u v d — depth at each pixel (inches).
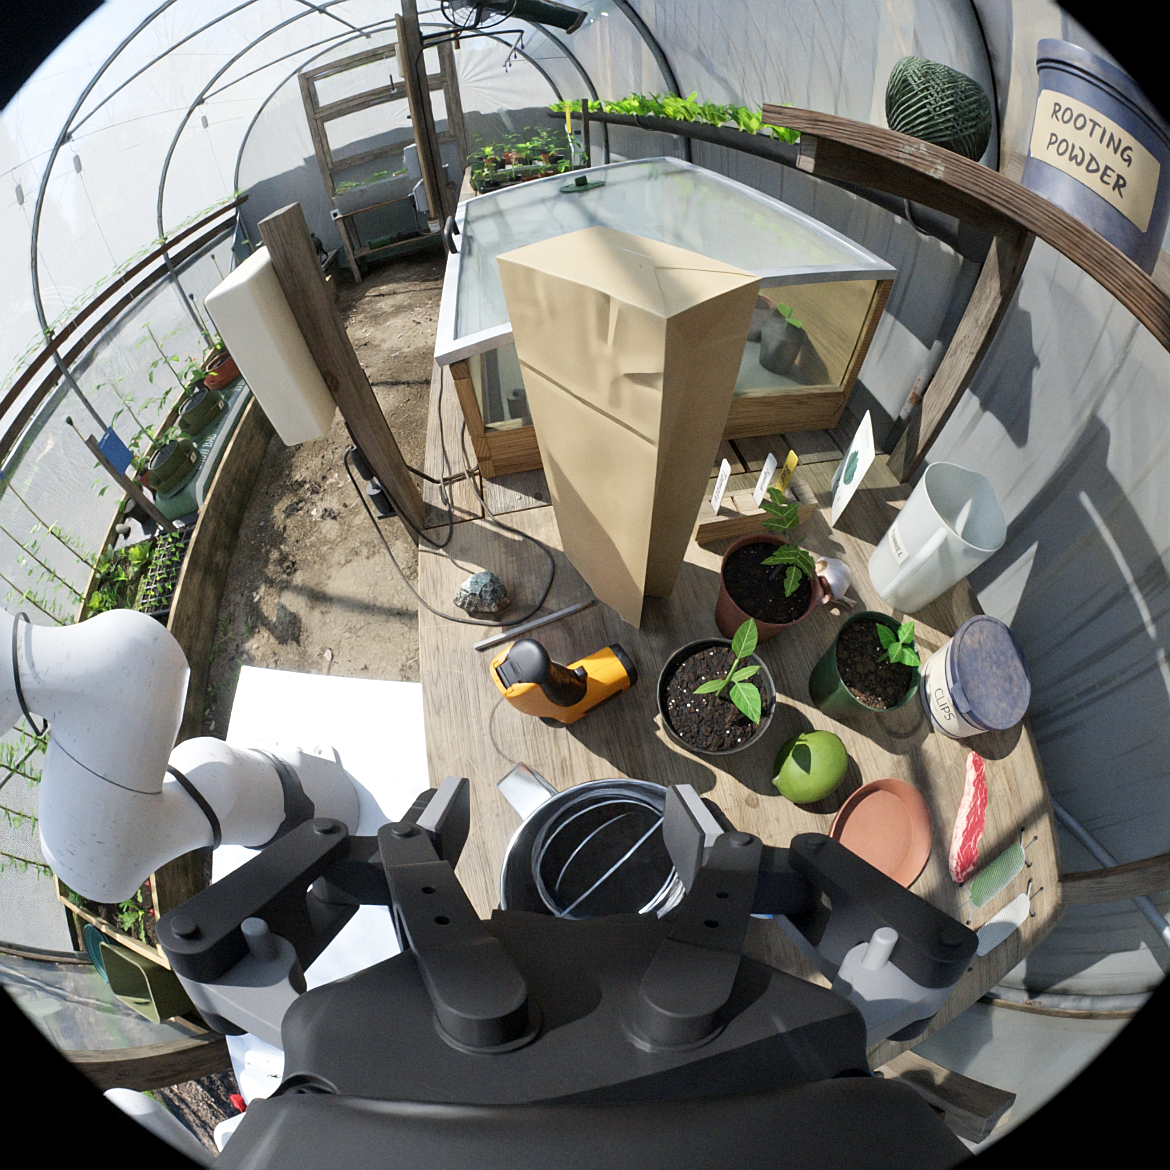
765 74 20.72
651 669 16.13
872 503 20.00
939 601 16.66
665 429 8.87
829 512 19.77
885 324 26.09
